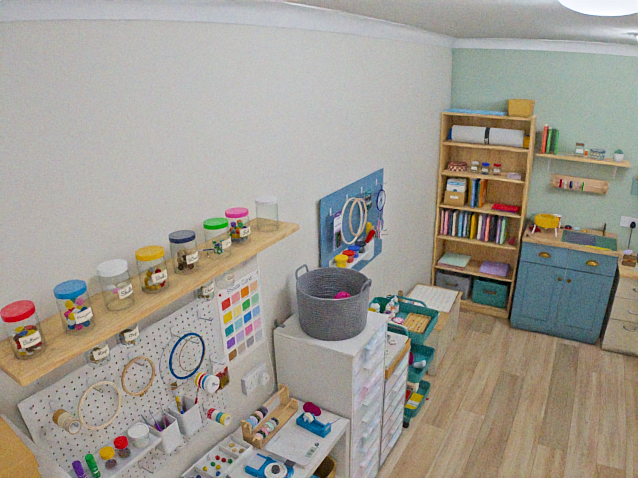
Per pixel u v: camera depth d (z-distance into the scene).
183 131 1.399
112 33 1.110
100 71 1.105
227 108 1.553
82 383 1.173
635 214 3.420
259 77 1.670
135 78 1.205
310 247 2.209
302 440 1.787
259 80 1.673
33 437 1.045
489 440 2.657
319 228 2.256
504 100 3.720
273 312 2.018
